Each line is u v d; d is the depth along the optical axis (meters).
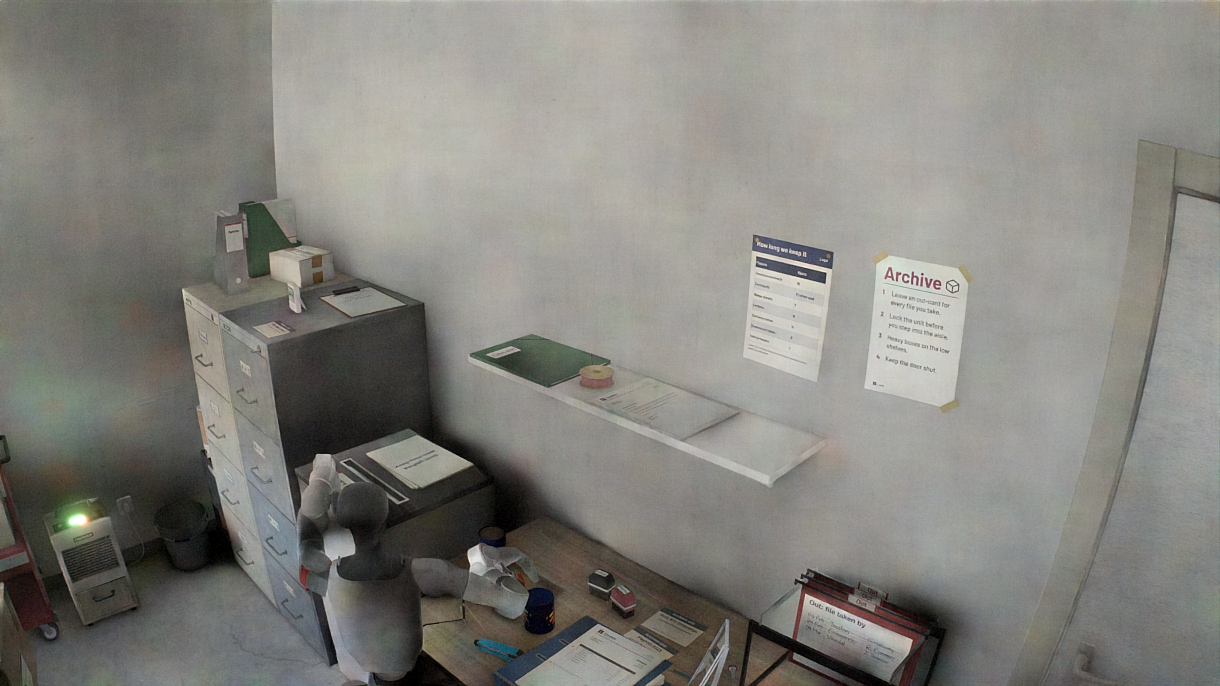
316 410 2.574
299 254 3.034
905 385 1.635
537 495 2.638
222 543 3.563
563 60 2.096
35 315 2.772
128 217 3.022
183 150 3.144
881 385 1.673
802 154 1.681
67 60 2.602
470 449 2.853
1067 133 1.263
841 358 1.736
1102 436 1.324
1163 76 1.094
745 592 2.095
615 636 1.908
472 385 2.744
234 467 2.993
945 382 1.568
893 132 1.519
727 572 2.125
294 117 3.276
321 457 1.978
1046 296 1.372
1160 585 1.277
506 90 2.280
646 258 2.065
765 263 1.817
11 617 1.697
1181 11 1.029
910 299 1.582
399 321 2.746
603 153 2.080
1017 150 1.344
